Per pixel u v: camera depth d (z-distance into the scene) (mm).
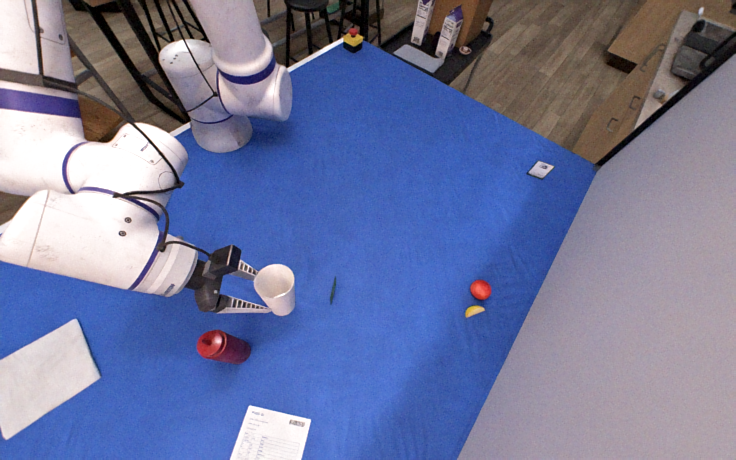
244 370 674
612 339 454
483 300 814
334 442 624
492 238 919
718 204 444
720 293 346
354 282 804
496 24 3479
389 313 771
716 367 297
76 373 637
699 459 260
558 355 552
